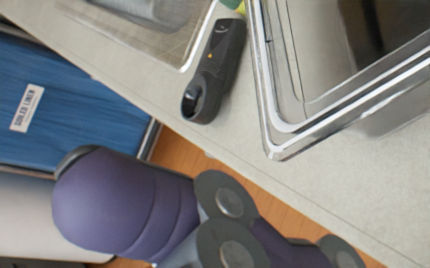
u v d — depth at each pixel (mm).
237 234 121
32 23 1146
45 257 2017
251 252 120
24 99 1766
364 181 478
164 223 113
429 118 460
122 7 1134
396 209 448
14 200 1895
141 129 2073
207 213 120
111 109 1984
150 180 115
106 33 891
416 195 442
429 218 427
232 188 133
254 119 596
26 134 1786
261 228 129
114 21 891
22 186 1947
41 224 1943
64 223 105
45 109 1824
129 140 2045
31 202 1936
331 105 391
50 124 1838
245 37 658
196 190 123
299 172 529
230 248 115
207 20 721
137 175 113
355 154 495
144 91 759
